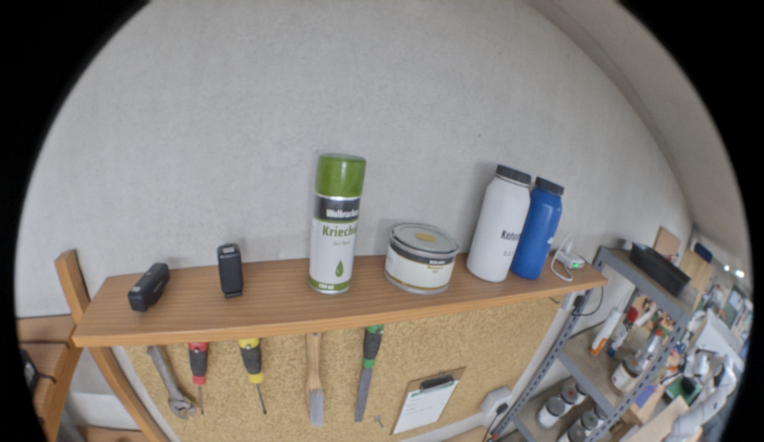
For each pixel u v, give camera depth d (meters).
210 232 0.355
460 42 0.318
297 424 0.605
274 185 0.361
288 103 0.304
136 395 0.428
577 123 0.481
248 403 0.512
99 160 0.211
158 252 0.330
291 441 0.639
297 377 0.520
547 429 1.090
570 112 0.458
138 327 0.241
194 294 0.315
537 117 0.441
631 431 1.966
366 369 0.522
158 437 0.463
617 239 0.841
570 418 1.143
